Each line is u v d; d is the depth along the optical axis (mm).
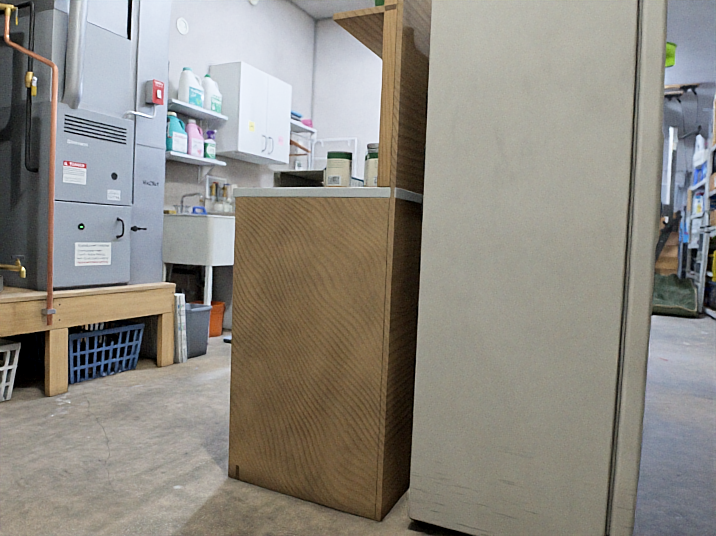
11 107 2433
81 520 1329
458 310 1295
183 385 2556
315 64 5624
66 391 2350
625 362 1138
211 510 1417
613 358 1146
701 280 6129
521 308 1230
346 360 1429
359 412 1415
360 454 1417
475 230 1273
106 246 2582
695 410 2457
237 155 4358
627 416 1135
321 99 5601
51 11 2300
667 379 3034
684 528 1401
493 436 1264
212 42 4203
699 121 9190
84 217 2462
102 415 2091
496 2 1238
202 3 4071
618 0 1124
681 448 1979
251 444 1575
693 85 7087
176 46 3859
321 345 1462
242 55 4552
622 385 1143
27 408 2120
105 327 3219
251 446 1575
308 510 1443
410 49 1401
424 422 1339
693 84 7089
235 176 4567
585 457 1174
